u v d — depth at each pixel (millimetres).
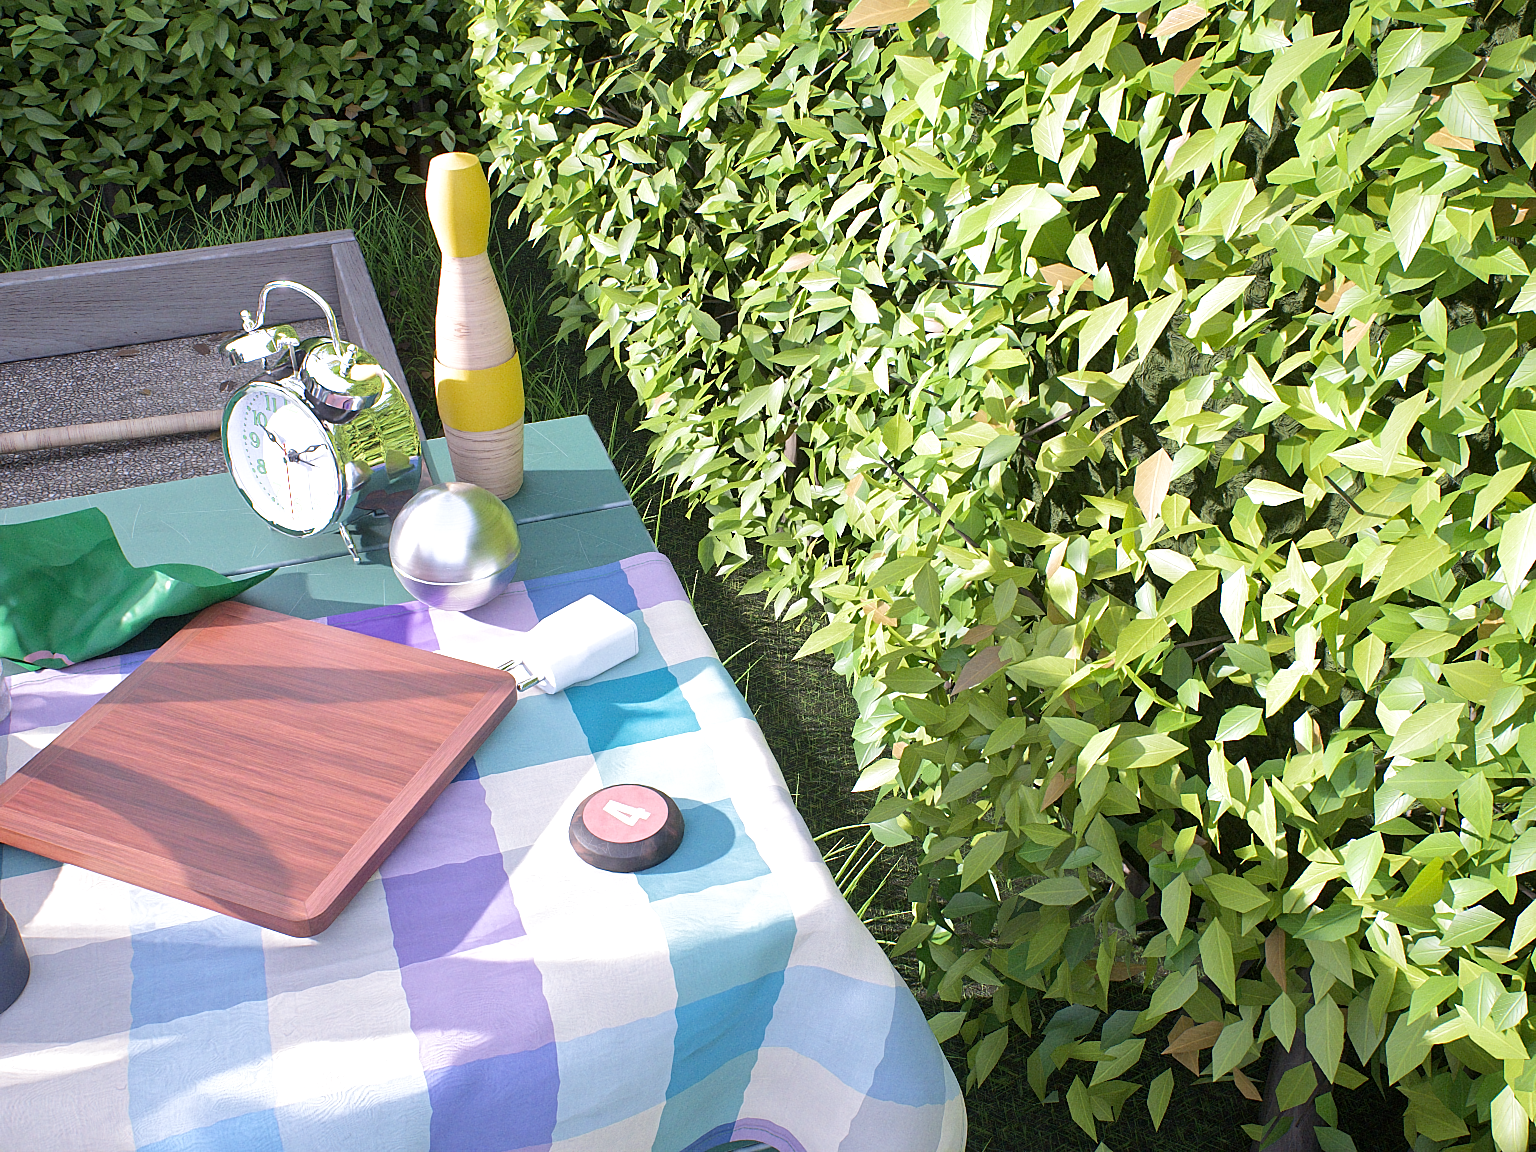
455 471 1069
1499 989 815
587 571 1010
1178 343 1125
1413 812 985
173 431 2244
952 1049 1427
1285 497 961
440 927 774
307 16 2630
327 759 836
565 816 834
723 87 1619
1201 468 1128
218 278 2478
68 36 2488
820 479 1662
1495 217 739
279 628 926
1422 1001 874
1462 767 807
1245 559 977
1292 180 787
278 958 759
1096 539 1056
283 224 2700
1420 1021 898
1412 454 852
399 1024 726
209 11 2547
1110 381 1071
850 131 1461
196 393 2370
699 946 766
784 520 2047
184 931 772
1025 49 1063
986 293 1163
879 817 1317
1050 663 1030
